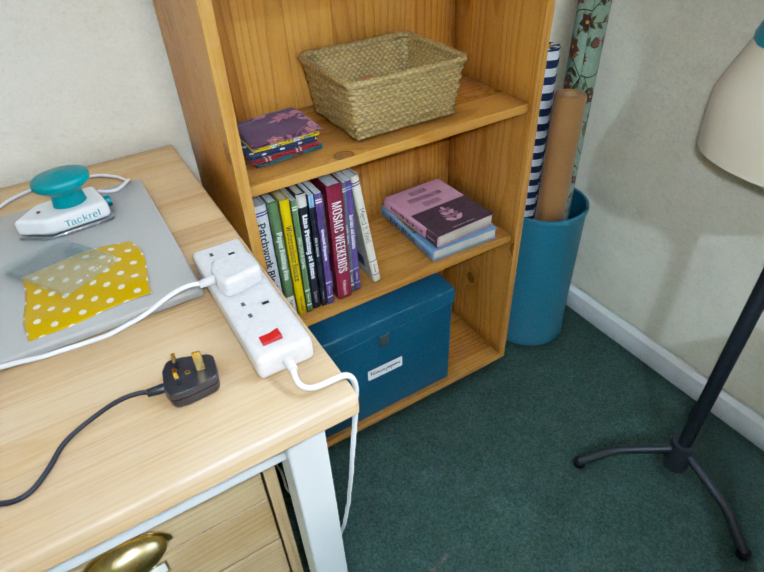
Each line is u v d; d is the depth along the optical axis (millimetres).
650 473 1287
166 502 489
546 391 1484
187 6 708
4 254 744
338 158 911
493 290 1393
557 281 1480
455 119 1015
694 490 1251
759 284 928
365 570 1142
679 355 1455
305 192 939
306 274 1019
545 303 1520
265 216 917
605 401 1451
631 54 1270
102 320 632
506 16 1033
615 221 1481
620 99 1336
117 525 472
